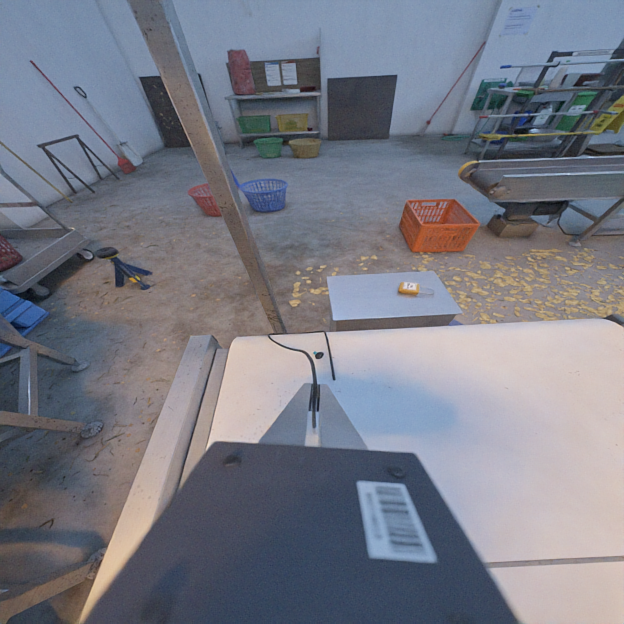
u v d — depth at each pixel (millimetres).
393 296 577
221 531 68
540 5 3249
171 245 1974
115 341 1271
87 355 1213
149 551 62
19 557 704
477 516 241
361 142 4401
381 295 581
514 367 356
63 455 892
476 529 235
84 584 661
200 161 425
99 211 2548
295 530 70
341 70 3909
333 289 604
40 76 2681
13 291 1354
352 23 3487
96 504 785
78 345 1262
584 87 2625
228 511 75
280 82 4015
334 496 83
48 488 821
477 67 3768
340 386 345
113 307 1462
